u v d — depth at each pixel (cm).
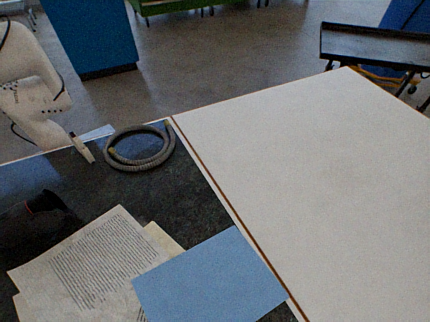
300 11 353.9
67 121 205.8
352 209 56.7
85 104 219.5
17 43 47.4
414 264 49.5
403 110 78.6
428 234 53.4
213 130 71.1
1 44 45.8
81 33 209.3
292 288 46.3
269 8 357.7
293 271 48.1
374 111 78.0
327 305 44.7
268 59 272.8
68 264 47.6
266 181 60.8
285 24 327.0
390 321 43.4
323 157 65.9
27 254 48.7
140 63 261.7
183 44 288.4
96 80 241.5
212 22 325.4
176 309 43.4
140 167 60.3
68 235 51.2
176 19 328.2
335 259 49.7
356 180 61.6
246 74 254.0
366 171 63.4
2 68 48.3
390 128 73.4
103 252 49.1
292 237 52.3
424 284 47.2
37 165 61.8
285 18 338.4
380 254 50.5
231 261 48.7
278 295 45.3
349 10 360.3
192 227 52.9
